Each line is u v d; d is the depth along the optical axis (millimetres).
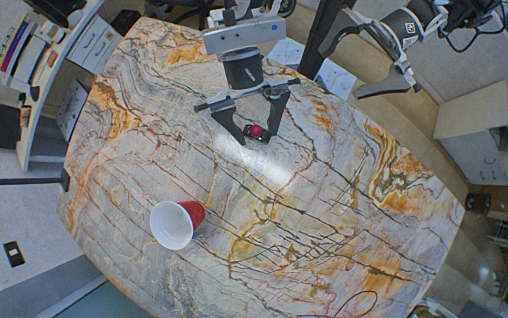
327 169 364
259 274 356
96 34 547
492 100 514
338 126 368
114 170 363
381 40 194
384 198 363
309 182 363
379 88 206
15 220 220
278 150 365
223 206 361
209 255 357
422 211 361
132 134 366
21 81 292
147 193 361
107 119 367
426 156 1130
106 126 367
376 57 1156
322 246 359
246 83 241
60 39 382
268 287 355
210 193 362
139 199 361
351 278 356
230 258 357
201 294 353
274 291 354
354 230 360
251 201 362
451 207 362
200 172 363
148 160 364
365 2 843
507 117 380
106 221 358
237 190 362
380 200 362
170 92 369
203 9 1006
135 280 352
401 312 349
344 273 356
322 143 366
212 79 370
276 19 156
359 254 358
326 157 365
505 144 527
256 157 365
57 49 401
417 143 1133
